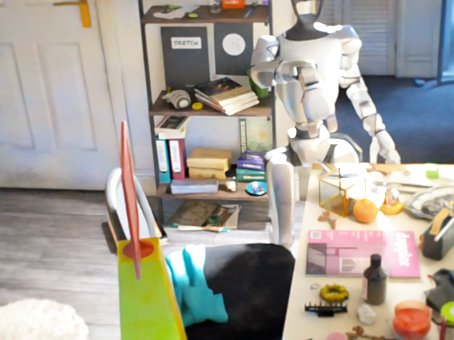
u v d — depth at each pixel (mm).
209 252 2633
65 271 3435
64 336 3000
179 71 3563
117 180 2327
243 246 2653
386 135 2665
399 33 4887
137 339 1750
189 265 2556
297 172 3758
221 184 3604
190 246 2641
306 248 2178
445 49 5031
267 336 2300
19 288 3349
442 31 4713
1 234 3727
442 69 5022
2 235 3717
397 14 4843
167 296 1715
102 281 3355
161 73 3615
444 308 1793
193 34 3480
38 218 3829
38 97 3789
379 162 4095
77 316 3097
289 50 2532
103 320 3132
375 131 2680
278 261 2567
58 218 3817
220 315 2311
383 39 4944
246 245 2658
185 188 3534
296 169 3750
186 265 2567
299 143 2707
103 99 3736
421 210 2297
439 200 2302
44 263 3497
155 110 3441
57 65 3689
